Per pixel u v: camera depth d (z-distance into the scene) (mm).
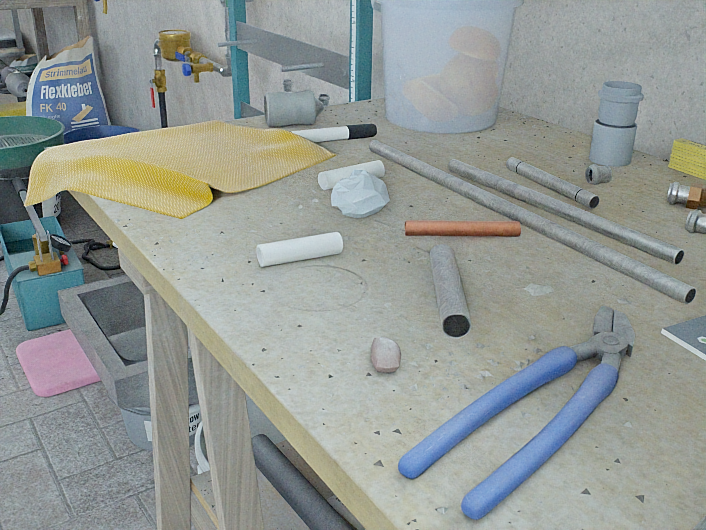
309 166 900
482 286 634
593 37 1087
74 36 3488
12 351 1982
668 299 618
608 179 859
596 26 1078
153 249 689
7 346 2003
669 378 517
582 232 738
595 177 853
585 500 411
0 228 2350
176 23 2406
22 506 1487
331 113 1119
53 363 1885
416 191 833
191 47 2347
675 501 412
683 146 897
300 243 663
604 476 429
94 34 3207
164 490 1114
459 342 554
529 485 421
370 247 700
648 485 423
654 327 578
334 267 662
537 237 726
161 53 2263
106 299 1691
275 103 1025
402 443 452
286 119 1036
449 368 524
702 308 606
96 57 3262
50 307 2072
